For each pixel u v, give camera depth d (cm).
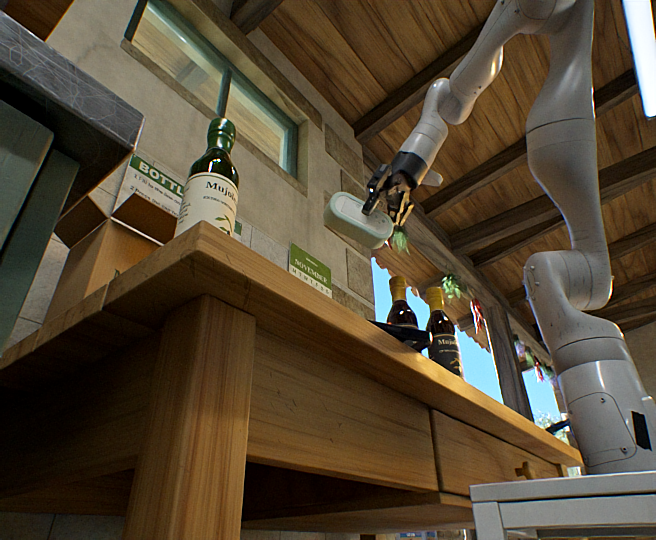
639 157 287.7
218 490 31.2
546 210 313.9
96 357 48.3
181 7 180.1
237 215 154.4
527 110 286.4
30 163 26.3
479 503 42.7
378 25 232.2
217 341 35.9
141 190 123.3
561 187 63.1
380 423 53.7
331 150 234.4
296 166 213.9
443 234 351.3
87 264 75.5
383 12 227.3
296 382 44.1
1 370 51.2
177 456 30.1
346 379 51.2
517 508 41.1
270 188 177.3
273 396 40.9
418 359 55.6
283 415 41.0
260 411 38.9
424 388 59.2
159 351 37.6
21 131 26.6
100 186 114.1
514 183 336.4
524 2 62.2
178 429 31.3
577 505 39.1
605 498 38.4
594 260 61.5
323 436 44.5
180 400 32.6
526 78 268.3
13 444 54.0
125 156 31.2
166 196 130.0
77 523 84.1
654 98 232.2
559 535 63.0
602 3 239.9
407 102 254.4
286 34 229.2
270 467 78.0
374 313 208.3
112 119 30.1
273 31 227.2
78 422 45.3
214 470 31.5
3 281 25.0
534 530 63.4
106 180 116.2
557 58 65.4
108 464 38.9
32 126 27.3
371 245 88.7
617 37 257.0
